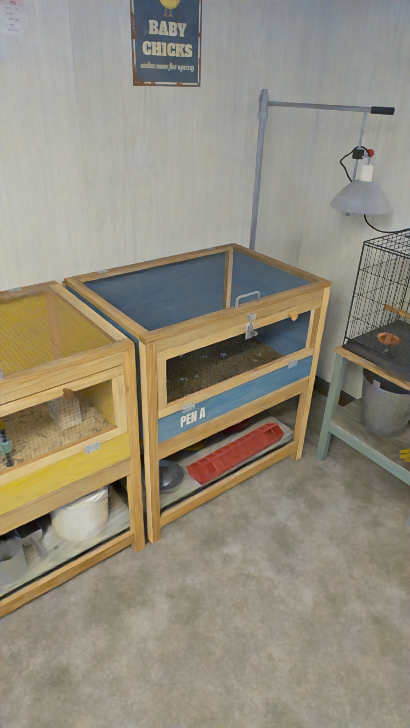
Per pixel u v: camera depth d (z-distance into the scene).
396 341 1.991
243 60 1.944
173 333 1.490
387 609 1.693
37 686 1.448
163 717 1.388
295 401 2.761
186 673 1.492
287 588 1.750
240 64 1.943
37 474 1.398
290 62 2.088
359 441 2.106
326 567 1.830
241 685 1.467
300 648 1.568
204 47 1.820
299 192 2.460
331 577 1.794
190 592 1.725
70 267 1.866
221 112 1.984
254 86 2.028
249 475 2.132
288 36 2.026
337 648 1.572
